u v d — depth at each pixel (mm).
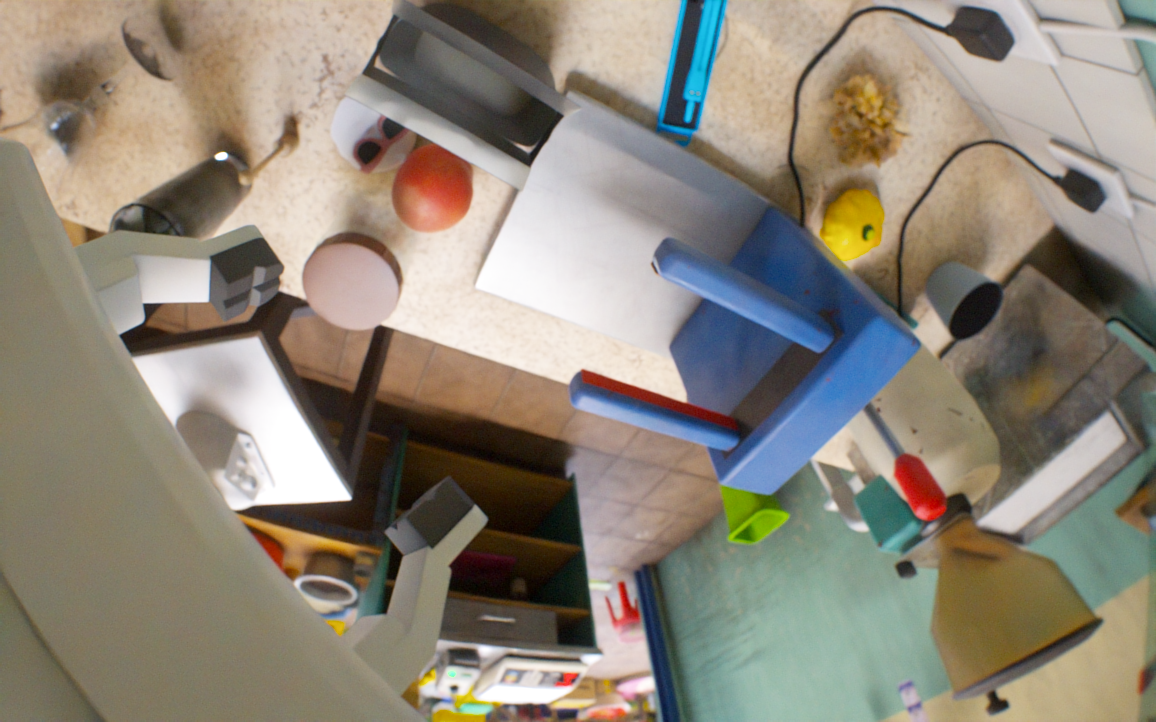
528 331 604
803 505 2030
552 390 1850
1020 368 551
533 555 1818
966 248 567
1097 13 164
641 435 2056
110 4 312
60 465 61
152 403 76
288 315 728
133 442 70
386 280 402
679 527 2579
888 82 427
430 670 1501
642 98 439
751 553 2212
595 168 456
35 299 67
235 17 348
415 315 576
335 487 850
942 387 458
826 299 384
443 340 602
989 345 606
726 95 439
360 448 959
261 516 1326
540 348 622
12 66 318
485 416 1910
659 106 444
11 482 54
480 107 431
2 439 56
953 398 445
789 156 476
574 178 461
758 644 1961
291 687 68
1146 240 326
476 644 1347
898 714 1274
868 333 339
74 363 68
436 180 402
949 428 427
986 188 508
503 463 2024
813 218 531
